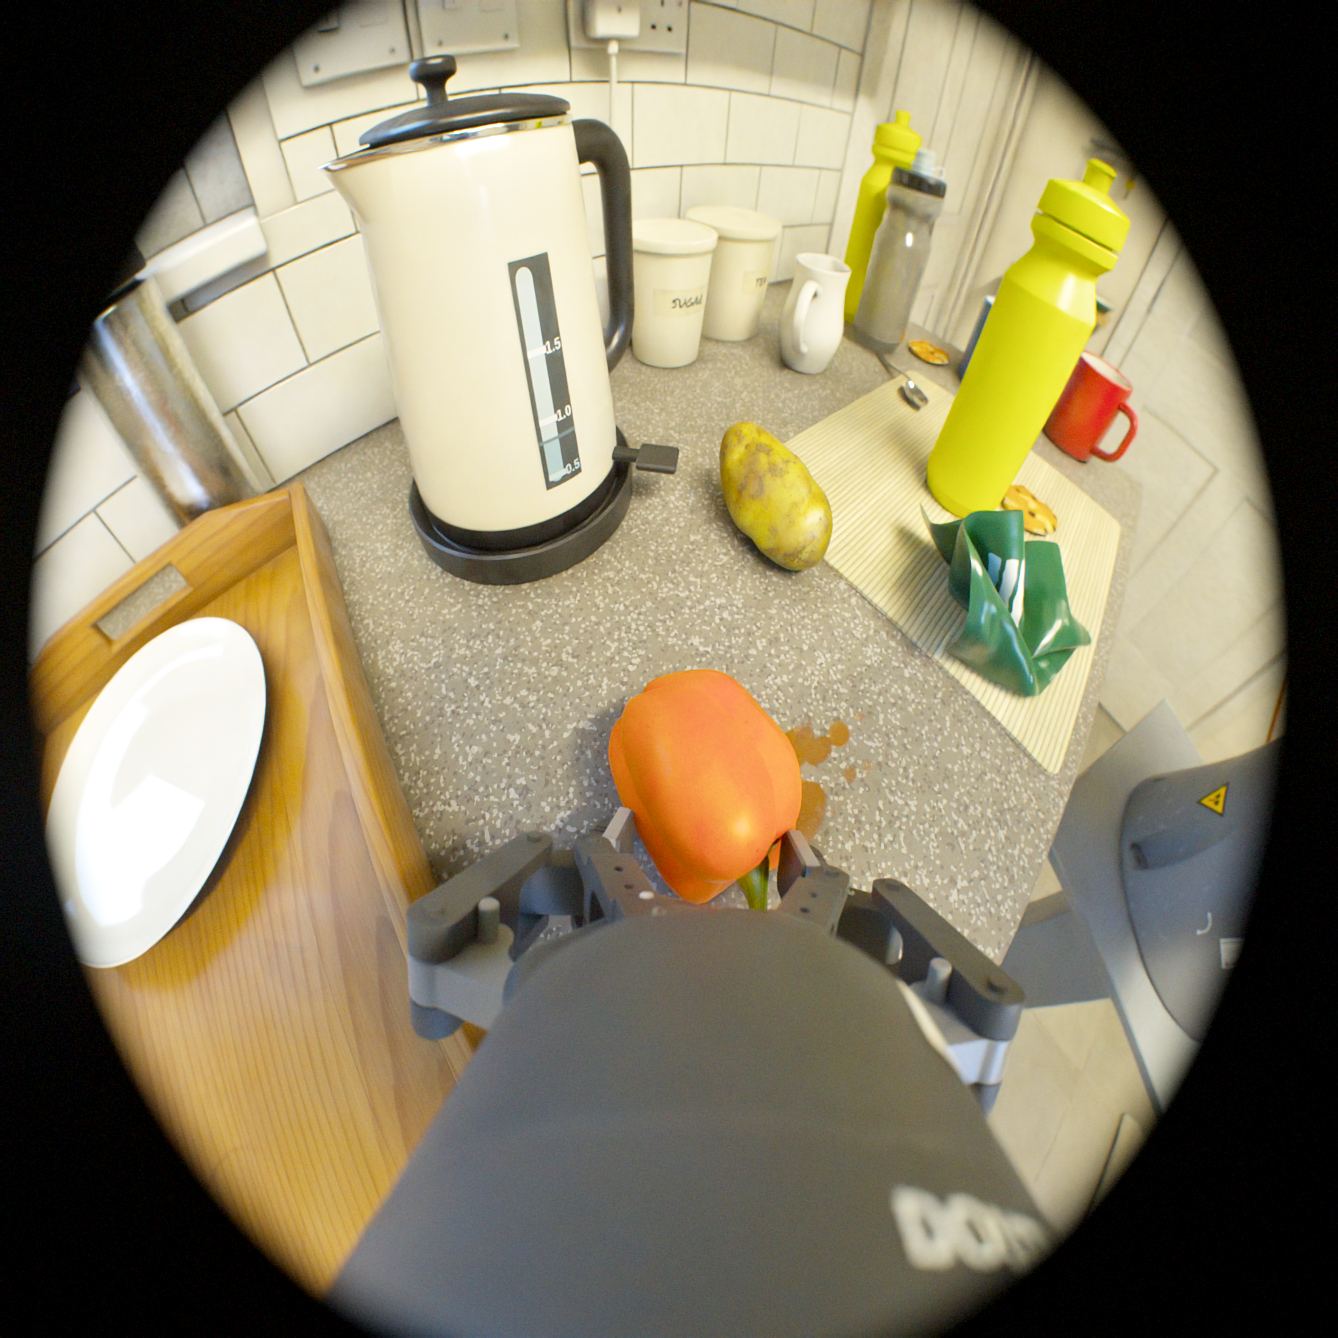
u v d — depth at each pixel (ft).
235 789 0.627
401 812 0.650
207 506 0.824
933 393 1.541
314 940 0.562
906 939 0.329
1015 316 0.772
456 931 0.279
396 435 1.279
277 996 0.513
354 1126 0.445
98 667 0.722
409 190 0.489
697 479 1.171
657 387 1.427
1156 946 0.816
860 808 0.735
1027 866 0.674
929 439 1.349
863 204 1.515
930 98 1.989
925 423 1.404
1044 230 0.649
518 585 0.965
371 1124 0.450
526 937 0.385
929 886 0.665
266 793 0.670
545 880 0.419
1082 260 0.621
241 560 0.900
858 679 0.868
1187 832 0.836
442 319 0.617
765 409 1.381
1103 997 1.131
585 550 0.986
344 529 1.057
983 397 0.918
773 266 2.019
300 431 1.123
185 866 0.559
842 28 1.309
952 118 2.214
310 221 0.833
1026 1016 2.835
